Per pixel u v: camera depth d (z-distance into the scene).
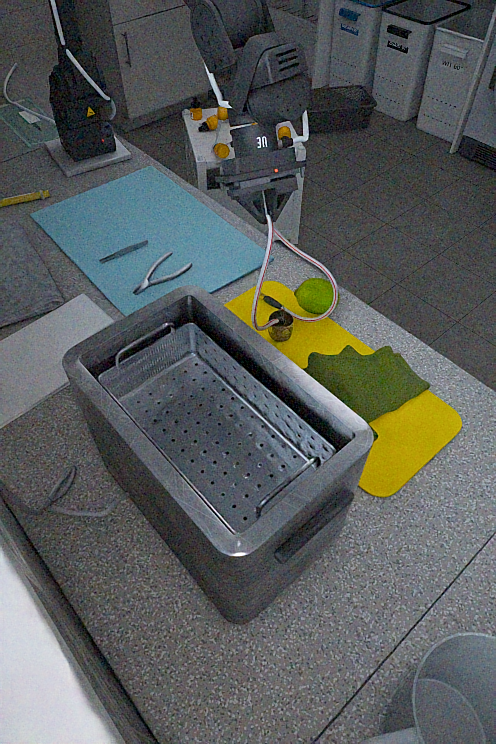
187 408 0.568
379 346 0.803
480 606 0.566
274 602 0.570
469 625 0.555
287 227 2.324
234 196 0.703
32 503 0.644
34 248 0.956
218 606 0.537
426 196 2.634
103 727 0.210
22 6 2.625
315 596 0.574
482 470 0.669
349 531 0.619
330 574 0.588
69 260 0.934
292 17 3.347
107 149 1.137
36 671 0.221
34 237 0.977
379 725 0.500
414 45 2.813
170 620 0.559
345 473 0.437
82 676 0.232
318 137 3.013
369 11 2.899
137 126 3.091
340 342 0.803
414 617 0.560
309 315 0.840
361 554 0.602
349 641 0.545
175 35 2.845
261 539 0.394
